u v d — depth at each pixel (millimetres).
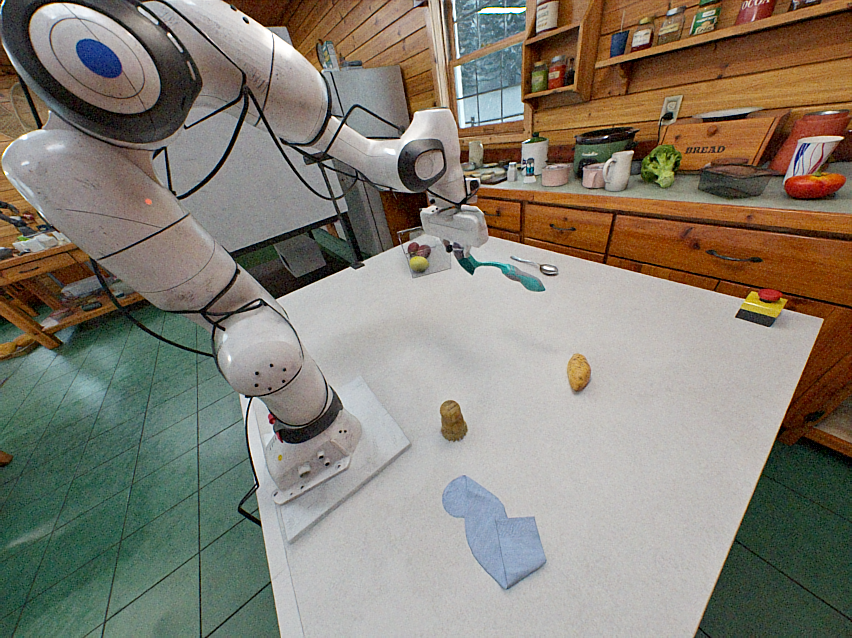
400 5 2218
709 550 412
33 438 1870
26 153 245
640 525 448
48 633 1020
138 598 1059
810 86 1013
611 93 1460
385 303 1141
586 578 411
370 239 3053
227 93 320
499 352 809
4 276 2553
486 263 731
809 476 1006
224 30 291
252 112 345
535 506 493
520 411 646
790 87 1045
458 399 703
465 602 412
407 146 490
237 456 1485
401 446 611
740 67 1110
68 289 3742
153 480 1456
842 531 882
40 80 208
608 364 709
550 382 696
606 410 612
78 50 207
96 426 1858
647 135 1428
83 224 274
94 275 4071
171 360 2347
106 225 280
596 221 1239
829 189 783
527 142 1585
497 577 425
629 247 1184
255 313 418
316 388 520
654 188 1131
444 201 606
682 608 373
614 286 967
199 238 345
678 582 392
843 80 960
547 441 581
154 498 1374
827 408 954
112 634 987
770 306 702
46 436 1866
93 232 280
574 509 480
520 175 1722
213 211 1673
